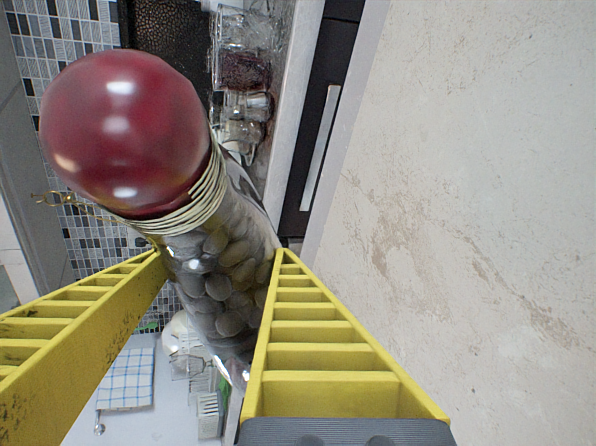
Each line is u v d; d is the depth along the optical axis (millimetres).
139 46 1061
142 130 64
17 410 72
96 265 1573
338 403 74
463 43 314
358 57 492
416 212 382
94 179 66
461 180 321
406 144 395
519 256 268
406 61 391
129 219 86
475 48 301
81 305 103
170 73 71
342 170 544
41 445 79
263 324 92
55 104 64
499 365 287
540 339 253
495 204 287
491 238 292
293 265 132
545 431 251
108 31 1037
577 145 227
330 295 108
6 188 952
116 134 63
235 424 1402
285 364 83
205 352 1476
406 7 388
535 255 256
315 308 101
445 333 344
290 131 649
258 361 77
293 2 542
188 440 1608
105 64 64
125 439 1566
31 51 1020
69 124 63
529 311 261
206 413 1504
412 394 68
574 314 231
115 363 1721
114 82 63
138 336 1934
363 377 73
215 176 88
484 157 296
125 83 64
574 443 232
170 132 67
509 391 278
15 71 1019
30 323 94
